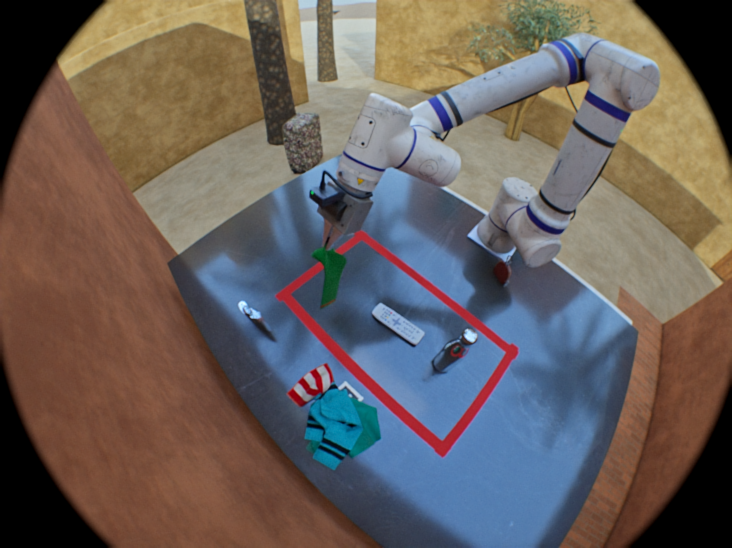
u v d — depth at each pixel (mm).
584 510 961
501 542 447
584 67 380
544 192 661
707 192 1842
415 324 869
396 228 1120
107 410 226
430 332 852
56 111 444
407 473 597
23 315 152
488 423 671
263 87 2663
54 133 404
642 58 240
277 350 807
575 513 455
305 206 1200
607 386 693
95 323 324
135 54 1781
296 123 2363
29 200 232
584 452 572
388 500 552
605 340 802
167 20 1774
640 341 1657
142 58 1888
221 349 796
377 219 1150
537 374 750
